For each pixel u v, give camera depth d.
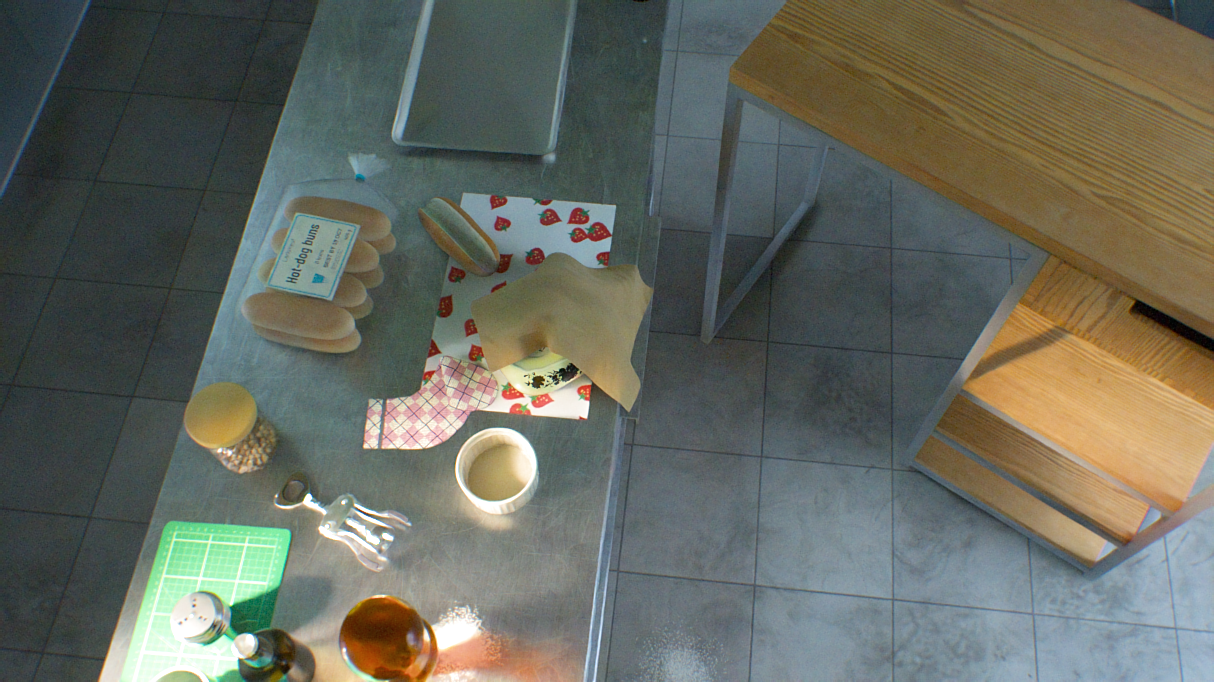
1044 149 1.611
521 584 1.400
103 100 2.917
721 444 2.446
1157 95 1.657
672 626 2.258
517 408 1.514
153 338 2.580
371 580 1.404
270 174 1.704
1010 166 1.597
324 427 1.503
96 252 2.693
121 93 2.928
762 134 2.851
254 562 1.413
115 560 2.330
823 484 2.401
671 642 2.243
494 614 1.382
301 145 1.730
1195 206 1.563
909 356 2.546
